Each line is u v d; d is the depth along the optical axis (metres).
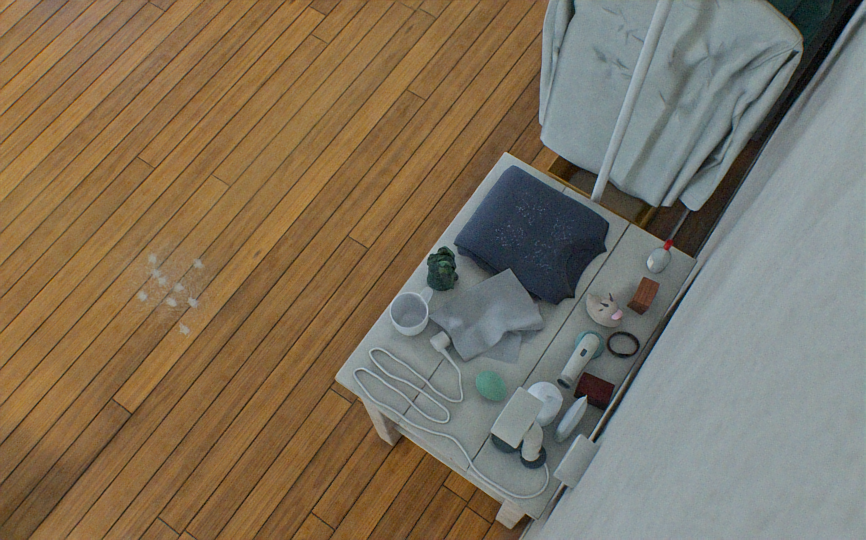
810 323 0.408
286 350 2.595
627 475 0.769
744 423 0.414
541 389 1.580
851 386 0.284
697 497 0.415
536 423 1.481
